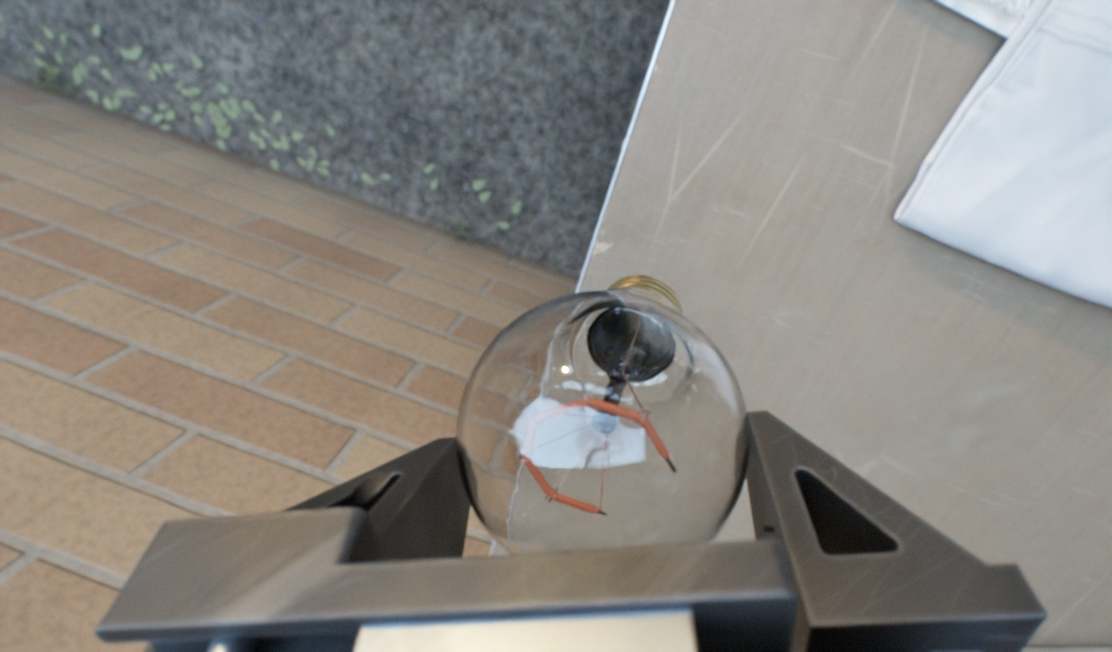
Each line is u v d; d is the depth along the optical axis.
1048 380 0.312
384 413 0.661
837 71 0.269
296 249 0.920
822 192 0.293
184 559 0.082
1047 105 0.252
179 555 0.083
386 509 0.097
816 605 0.089
